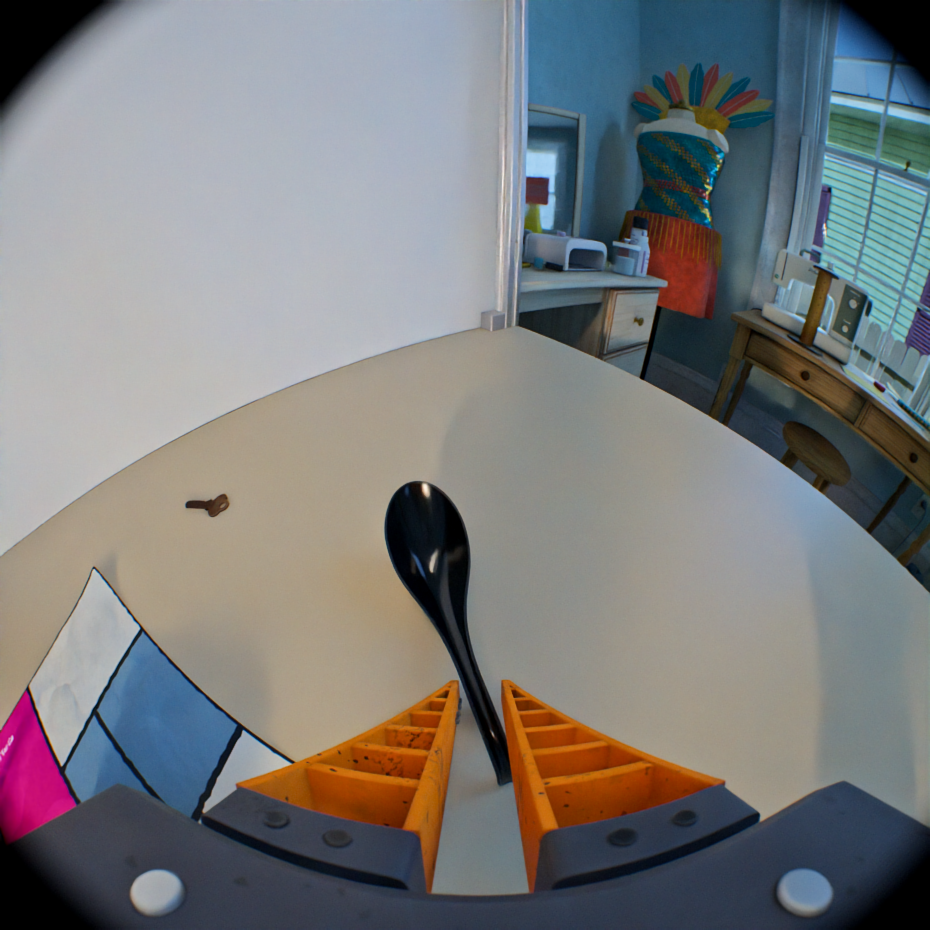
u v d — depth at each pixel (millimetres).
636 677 145
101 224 122
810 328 612
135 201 136
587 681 147
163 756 85
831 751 74
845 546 188
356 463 272
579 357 443
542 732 78
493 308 521
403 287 406
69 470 203
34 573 134
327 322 369
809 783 66
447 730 82
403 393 358
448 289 450
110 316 182
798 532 208
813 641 135
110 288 167
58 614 119
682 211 835
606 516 231
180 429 305
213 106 123
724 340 1254
